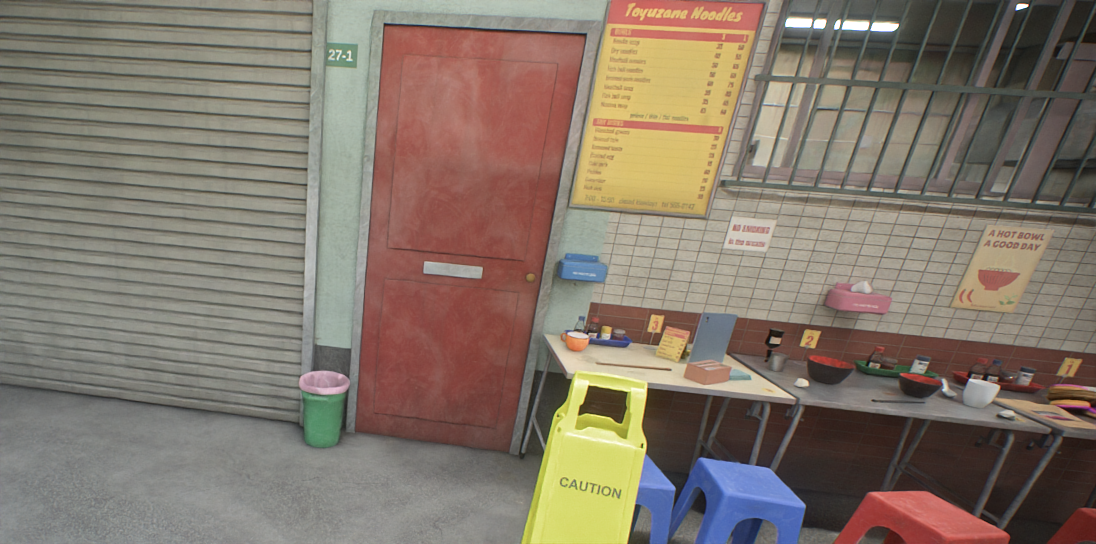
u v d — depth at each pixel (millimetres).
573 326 2814
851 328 2630
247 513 2356
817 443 2838
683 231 2592
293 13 2500
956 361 2613
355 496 2540
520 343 2848
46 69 2739
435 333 2889
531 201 2604
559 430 1562
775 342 2554
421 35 2443
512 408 2975
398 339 2929
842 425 2789
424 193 2661
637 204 2576
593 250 2677
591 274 2605
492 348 2872
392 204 2699
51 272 3112
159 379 3240
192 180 2819
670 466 2994
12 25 2687
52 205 2972
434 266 2770
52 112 2802
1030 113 4375
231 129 2705
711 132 2436
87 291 3127
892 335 2614
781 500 1914
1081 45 2277
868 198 2440
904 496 2011
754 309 2663
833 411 2772
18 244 3090
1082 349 2520
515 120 2499
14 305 3218
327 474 2703
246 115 2675
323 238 2845
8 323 3258
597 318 2653
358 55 2537
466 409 3008
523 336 2833
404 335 2917
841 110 2315
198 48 2613
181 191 2856
